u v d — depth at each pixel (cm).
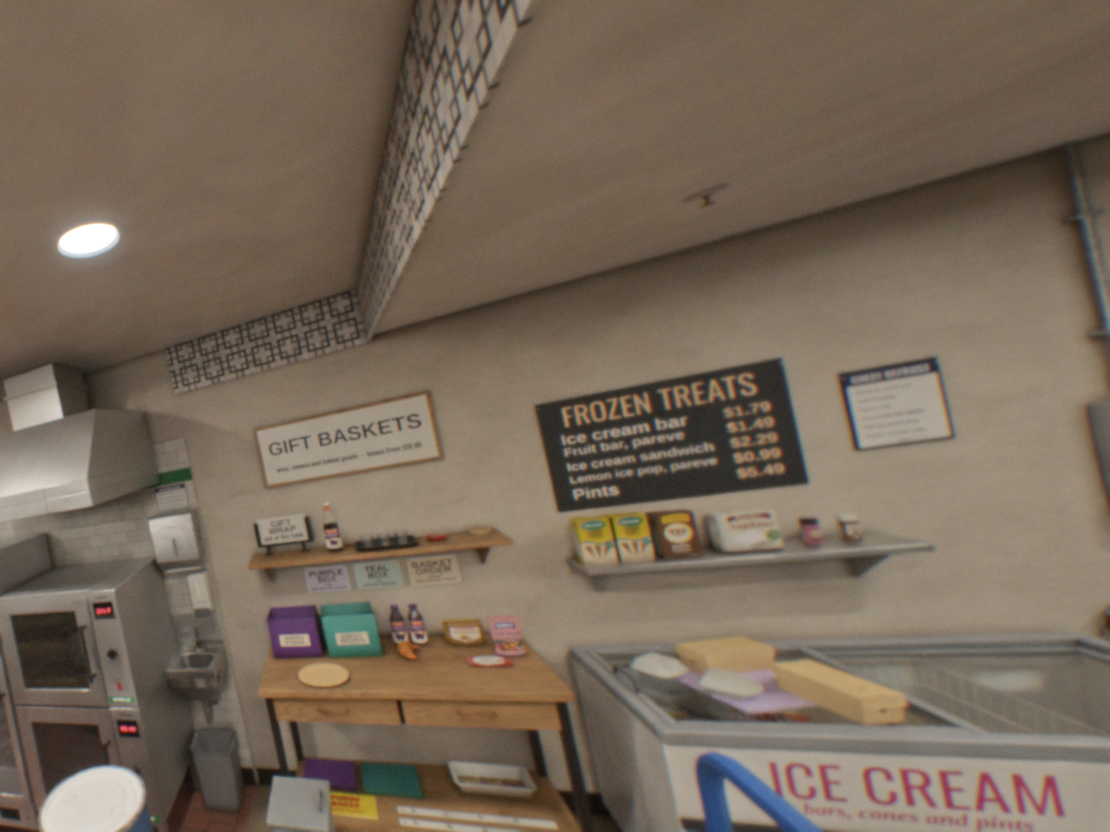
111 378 314.0
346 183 137.5
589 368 216.2
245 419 280.5
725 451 199.9
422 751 255.6
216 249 164.2
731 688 167.8
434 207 95.0
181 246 156.0
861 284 182.2
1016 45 85.6
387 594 256.8
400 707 207.7
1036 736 131.3
